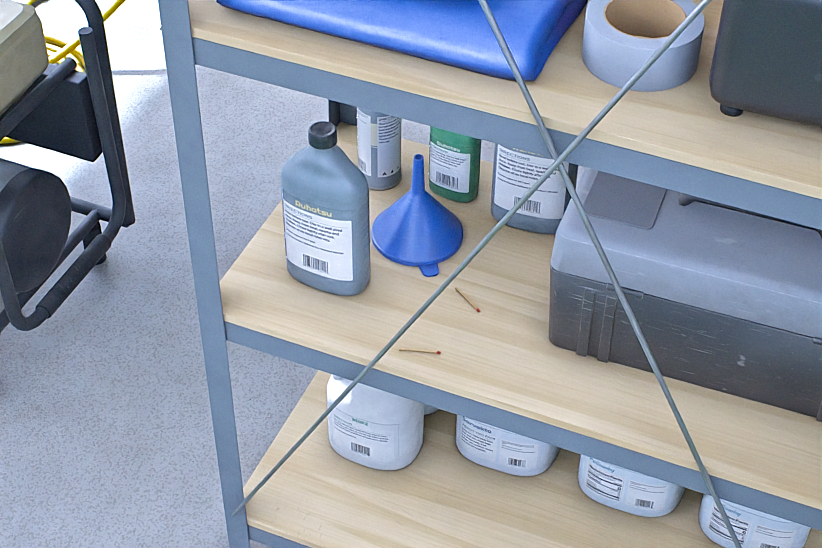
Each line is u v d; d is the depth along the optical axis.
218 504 2.108
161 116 2.801
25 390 2.268
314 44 1.372
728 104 1.276
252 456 2.176
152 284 2.451
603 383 1.593
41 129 2.315
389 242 1.734
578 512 1.957
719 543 1.910
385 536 1.924
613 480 1.916
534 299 1.691
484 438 1.966
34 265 2.213
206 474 2.149
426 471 2.006
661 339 1.559
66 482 2.134
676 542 1.921
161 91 2.862
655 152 1.268
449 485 1.989
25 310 2.401
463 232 1.777
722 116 1.296
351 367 1.637
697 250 1.490
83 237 2.413
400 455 1.981
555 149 1.302
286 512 1.951
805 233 1.512
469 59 1.324
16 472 2.147
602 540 1.923
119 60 2.940
